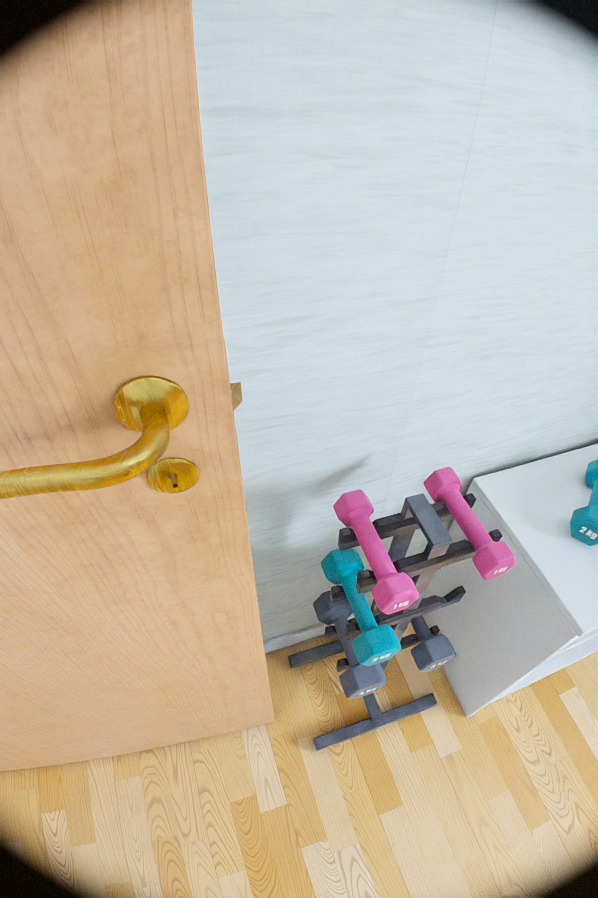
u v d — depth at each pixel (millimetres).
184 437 327
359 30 322
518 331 644
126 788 967
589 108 423
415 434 741
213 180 377
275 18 300
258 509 747
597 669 1195
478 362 664
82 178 193
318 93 351
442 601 754
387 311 542
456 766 1029
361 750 1055
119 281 233
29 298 225
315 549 910
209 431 329
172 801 956
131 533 392
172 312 255
